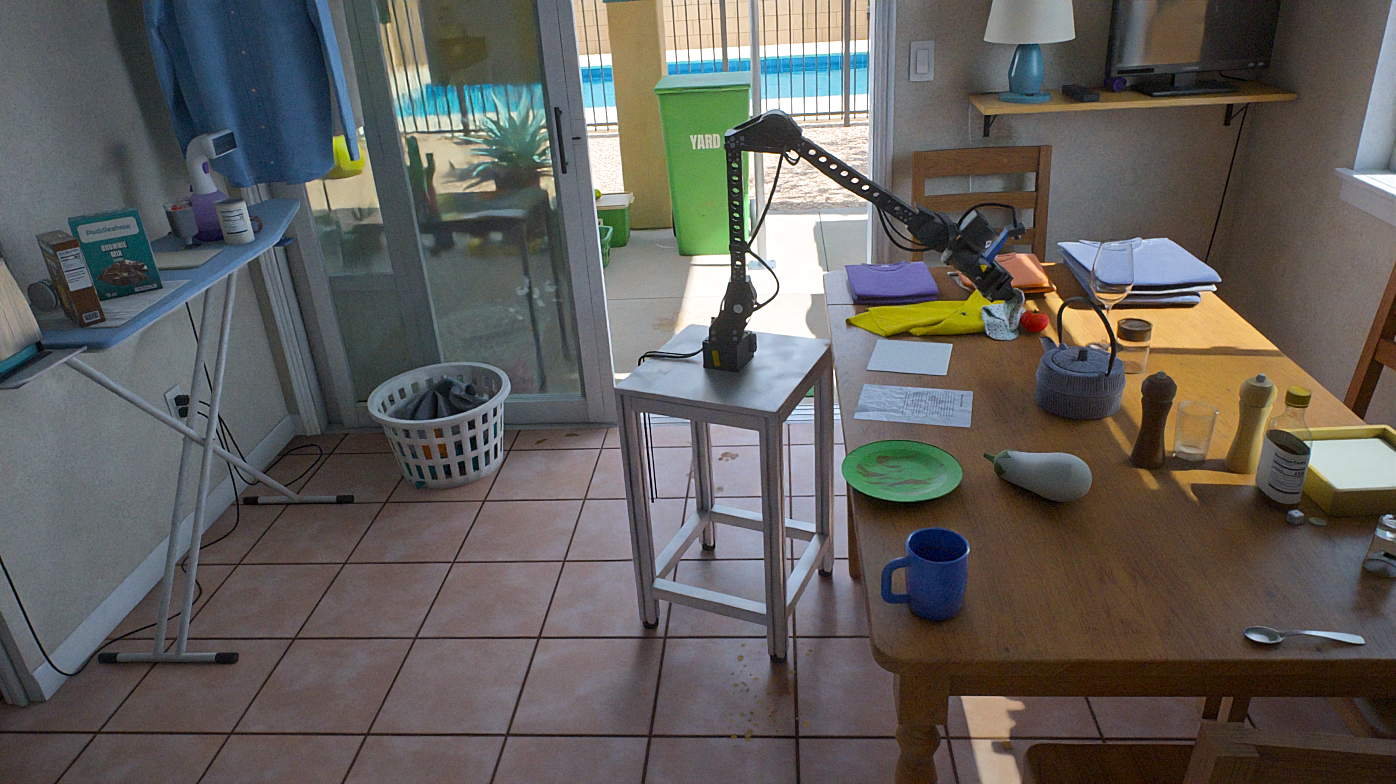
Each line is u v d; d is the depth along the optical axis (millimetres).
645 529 2290
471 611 2525
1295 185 2602
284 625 2518
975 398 1831
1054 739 2027
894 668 1210
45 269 2355
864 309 2279
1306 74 2534
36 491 2309
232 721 2213
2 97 2238
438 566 2717
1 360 1831
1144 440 1559
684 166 4915
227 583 2702
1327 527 1398
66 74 2441
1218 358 1927
